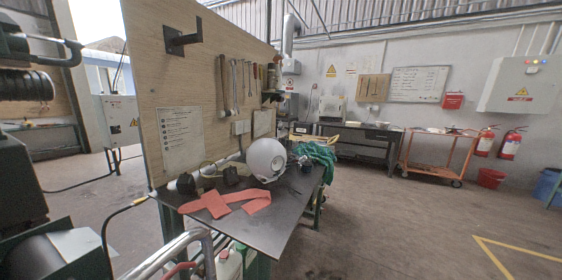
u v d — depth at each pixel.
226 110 0.931
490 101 2.381
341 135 3.577
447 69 2.630
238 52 1.029
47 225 0.777
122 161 3.115
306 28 3.580
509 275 1.253
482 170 2.554
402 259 1.354
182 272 0.797
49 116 3.100
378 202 2.098
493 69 2.381
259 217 0.574
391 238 1.557
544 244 1.541
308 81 3.649
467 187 2.534
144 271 0.255
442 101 2.744
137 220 1.685
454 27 2.510
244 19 4.168
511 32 2.282
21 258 0.647
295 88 3.814
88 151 3.525
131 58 0.566
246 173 0.895
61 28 2.876
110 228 1.576
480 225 1.756
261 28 4.041
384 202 2.102
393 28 2.806
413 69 2.813
